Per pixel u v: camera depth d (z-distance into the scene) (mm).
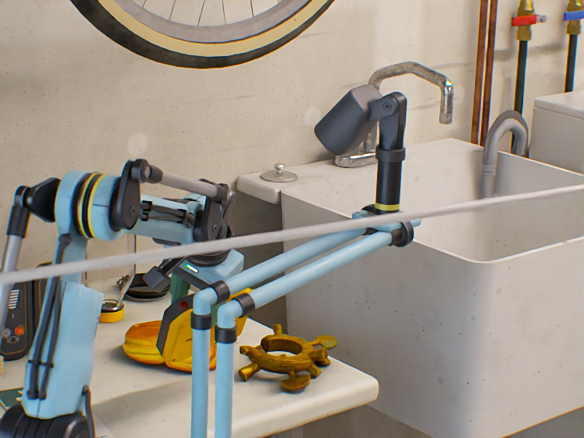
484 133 3081
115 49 2458
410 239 1625
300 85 2753
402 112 1606
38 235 2449
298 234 1020
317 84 2781
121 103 2494
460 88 3049
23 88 2358
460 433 2379
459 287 2298
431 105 3004
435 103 3010
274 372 2130
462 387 2348
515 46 3132
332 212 2502
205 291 1502
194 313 1502
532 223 2905
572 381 2520
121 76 2479
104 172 2506
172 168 2602
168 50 2096
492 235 2990
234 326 1472
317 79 2777
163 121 2562
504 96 3149
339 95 2826
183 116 2589
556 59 3236
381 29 2856
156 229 1596
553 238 2867
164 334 1985
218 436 1503
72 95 2424
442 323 2347
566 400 2526
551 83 3245
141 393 2076
